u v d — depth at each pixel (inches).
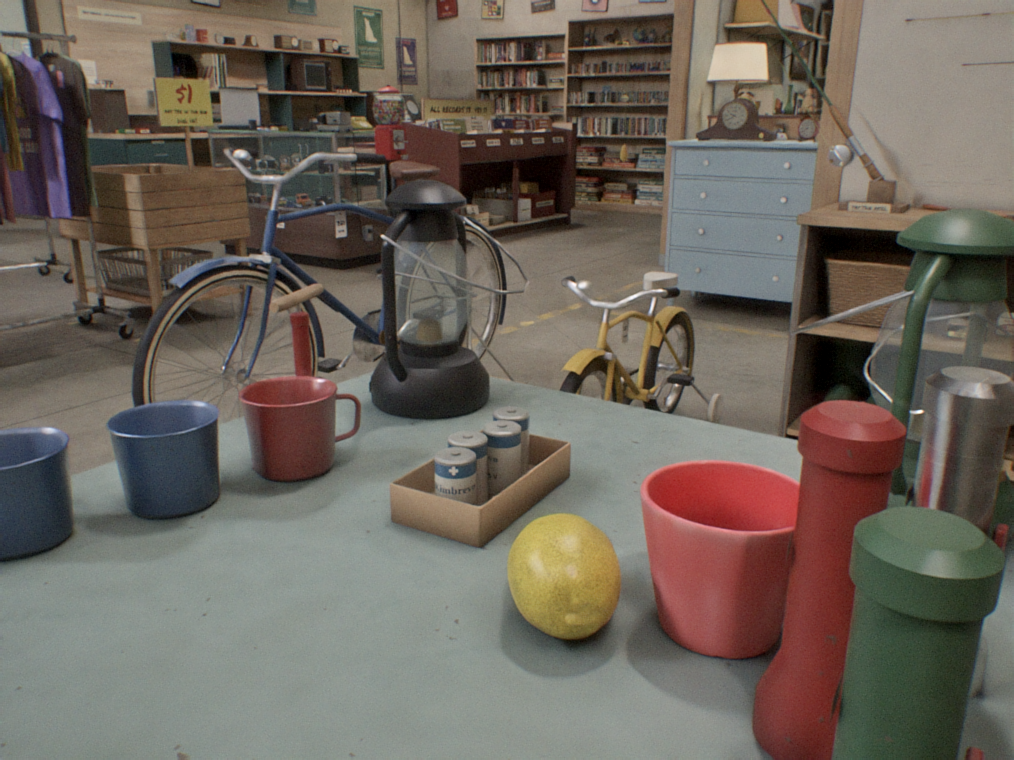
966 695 11.57
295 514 28.07
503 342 164.56
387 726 18.39
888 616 11.33
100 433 117.31
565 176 338.24
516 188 309.60
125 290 179.59
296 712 18.82
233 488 30.01
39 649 21.06
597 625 20.51
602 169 381.89
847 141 102.90
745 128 177.93
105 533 26.81
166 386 137.49
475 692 19.47
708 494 22.90
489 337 142.37
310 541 26.30
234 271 96.78
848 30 107.24
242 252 181.10
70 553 25.60
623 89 381.67
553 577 20.11
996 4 98.21
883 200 101.72
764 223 177.16
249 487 30.09
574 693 19.44
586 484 30.39
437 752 17.65
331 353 156.67
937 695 11.34
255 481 30.58
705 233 184.95
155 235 162.74
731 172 178.43
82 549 25.83
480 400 37.88
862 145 109.70
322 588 23.70
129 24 304.39
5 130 148.76
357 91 389.08
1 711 18.90
